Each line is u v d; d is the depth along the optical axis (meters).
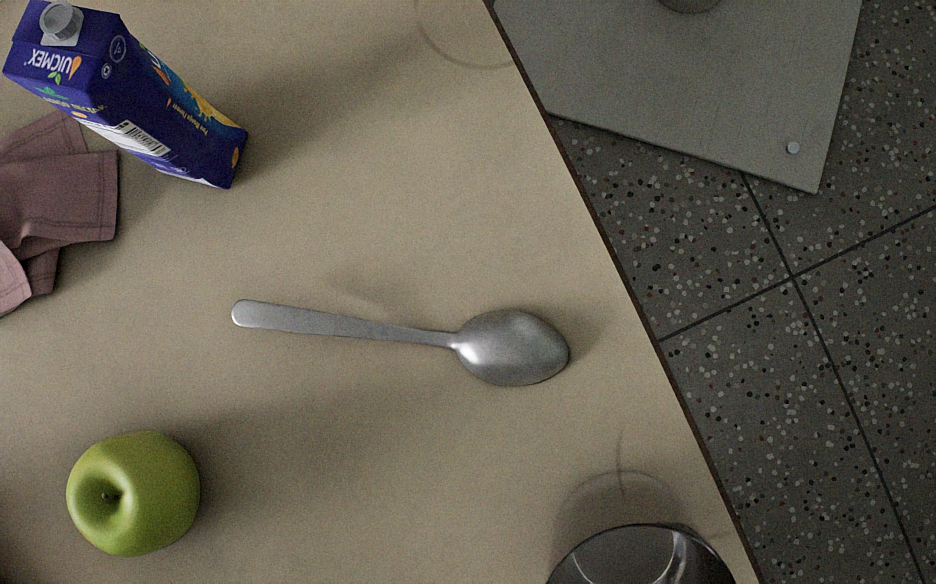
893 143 1.152
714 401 1.158
